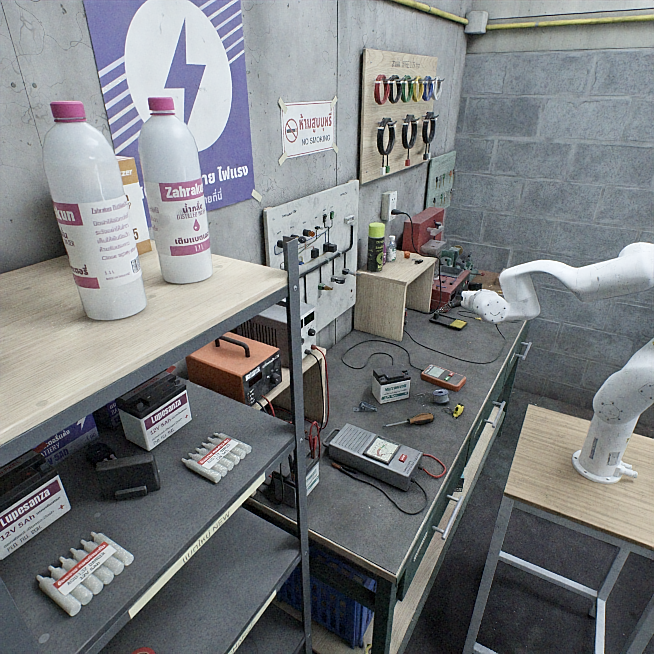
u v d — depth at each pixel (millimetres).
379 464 1257
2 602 462
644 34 2088
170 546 699
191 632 931
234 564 1062
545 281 2747
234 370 1076
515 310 1167
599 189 2412
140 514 751
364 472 1300
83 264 577
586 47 2213
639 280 991
